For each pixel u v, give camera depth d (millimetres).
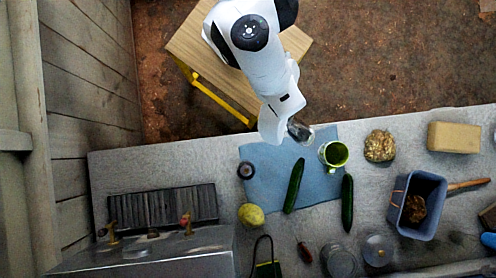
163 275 757
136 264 755
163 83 2058
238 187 1201
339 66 2101
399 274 1183
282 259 1200
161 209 1187
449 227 1225
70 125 1138
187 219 937
